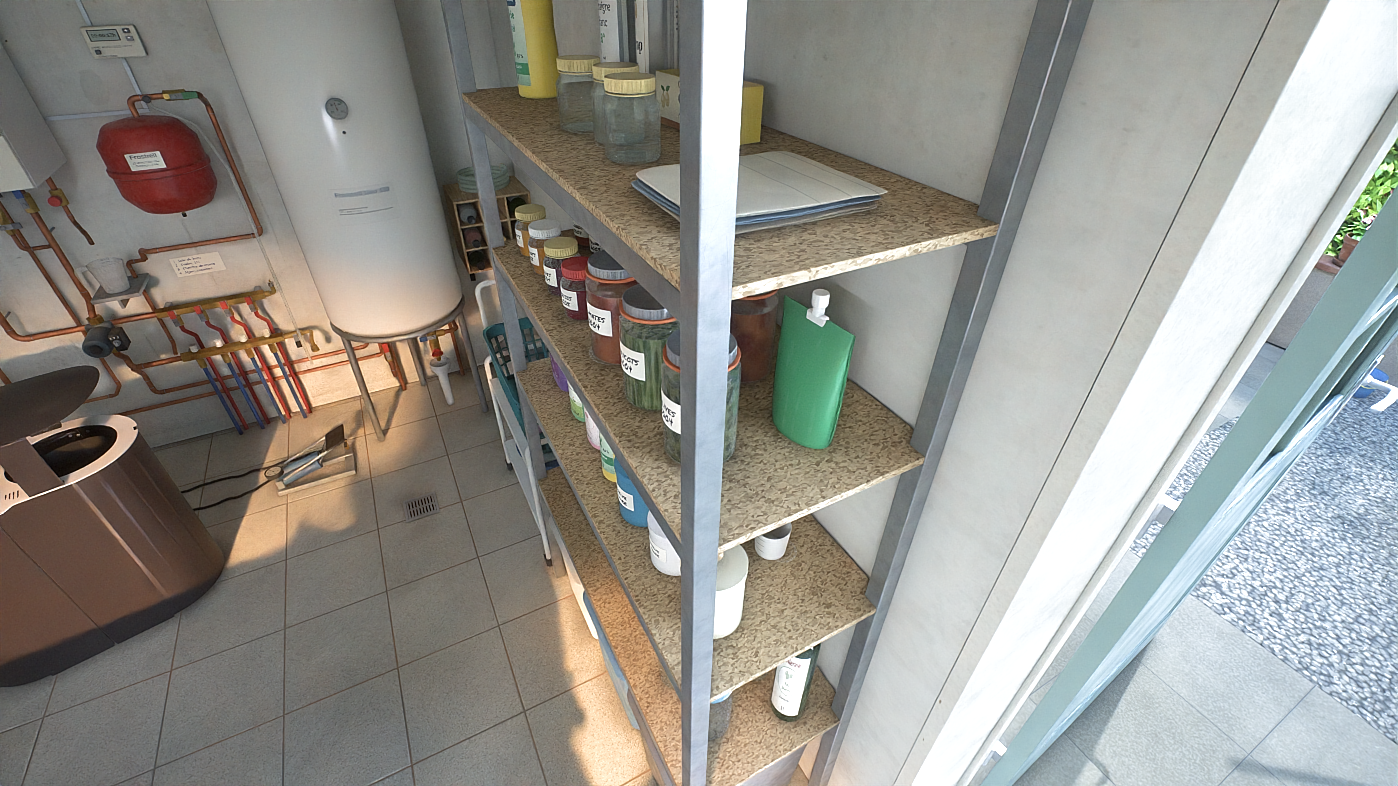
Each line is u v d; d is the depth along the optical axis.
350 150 1.874
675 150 0.820
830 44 0.788
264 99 1.769
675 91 0.893
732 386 0.710
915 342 0.799
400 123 1.957
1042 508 0.689
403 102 1.954
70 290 2.148
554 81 1.109
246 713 1.661
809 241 0.559
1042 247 0.607
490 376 2.178
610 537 1.105
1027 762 1.366
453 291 2.381
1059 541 0.727
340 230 1.996
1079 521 0.723
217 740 1.601
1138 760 1.584
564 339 1.024
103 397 2.345
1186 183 0.483
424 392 2.904
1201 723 1.663
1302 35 0.399
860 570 1.050
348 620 1.902
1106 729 1.650
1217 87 0.449
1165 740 1.626
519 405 1.734
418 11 2.215
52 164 1.856
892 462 0.781
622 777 1.546
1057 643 1.005
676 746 1.173
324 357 2.688
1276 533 2.229
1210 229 0.476
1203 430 0.737
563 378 1.447
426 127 2.426
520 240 1.279
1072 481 0.646
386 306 2.181
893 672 1.059
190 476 2.417
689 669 0.795
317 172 1.884
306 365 2.687
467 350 2.580
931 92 0.673
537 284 1.194
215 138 2.125
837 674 1.248
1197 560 1.208
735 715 1.223
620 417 0.852
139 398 2.435
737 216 0.561
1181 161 0.482
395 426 2.693
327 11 1.678
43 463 1.502
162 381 2.443
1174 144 0.483
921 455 0.793
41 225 1.961
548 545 2.009
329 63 1.737
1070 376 0.618
